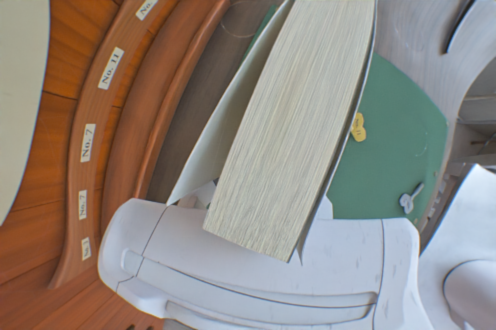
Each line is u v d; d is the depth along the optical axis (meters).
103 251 0.085
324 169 0.054
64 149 0.138
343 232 0.083
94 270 0.230
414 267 0.057
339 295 0.065
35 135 0.109
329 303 0.063
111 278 0.068
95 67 0.135
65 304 0.204
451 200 0.214
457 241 0.215
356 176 0.230
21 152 0.106
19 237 0.130
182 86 0.223
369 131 0.224
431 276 0.224
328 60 0.051
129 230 0.103
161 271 0.085
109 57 0.149
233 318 0.063
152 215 0.109
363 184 0.230
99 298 0.263
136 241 0.097
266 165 0.055
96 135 0.185
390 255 0.068
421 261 0.222
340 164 0.230
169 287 0.078
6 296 0.149
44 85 0.103
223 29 0.224
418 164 0.223
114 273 0.074
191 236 0.095
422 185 0.216
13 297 0.153
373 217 0.234
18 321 0.171
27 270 0.147
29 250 0.139
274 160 0.055
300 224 0.056
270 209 0.056
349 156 0.228
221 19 0.222
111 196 0.243
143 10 0.151
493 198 0.204
